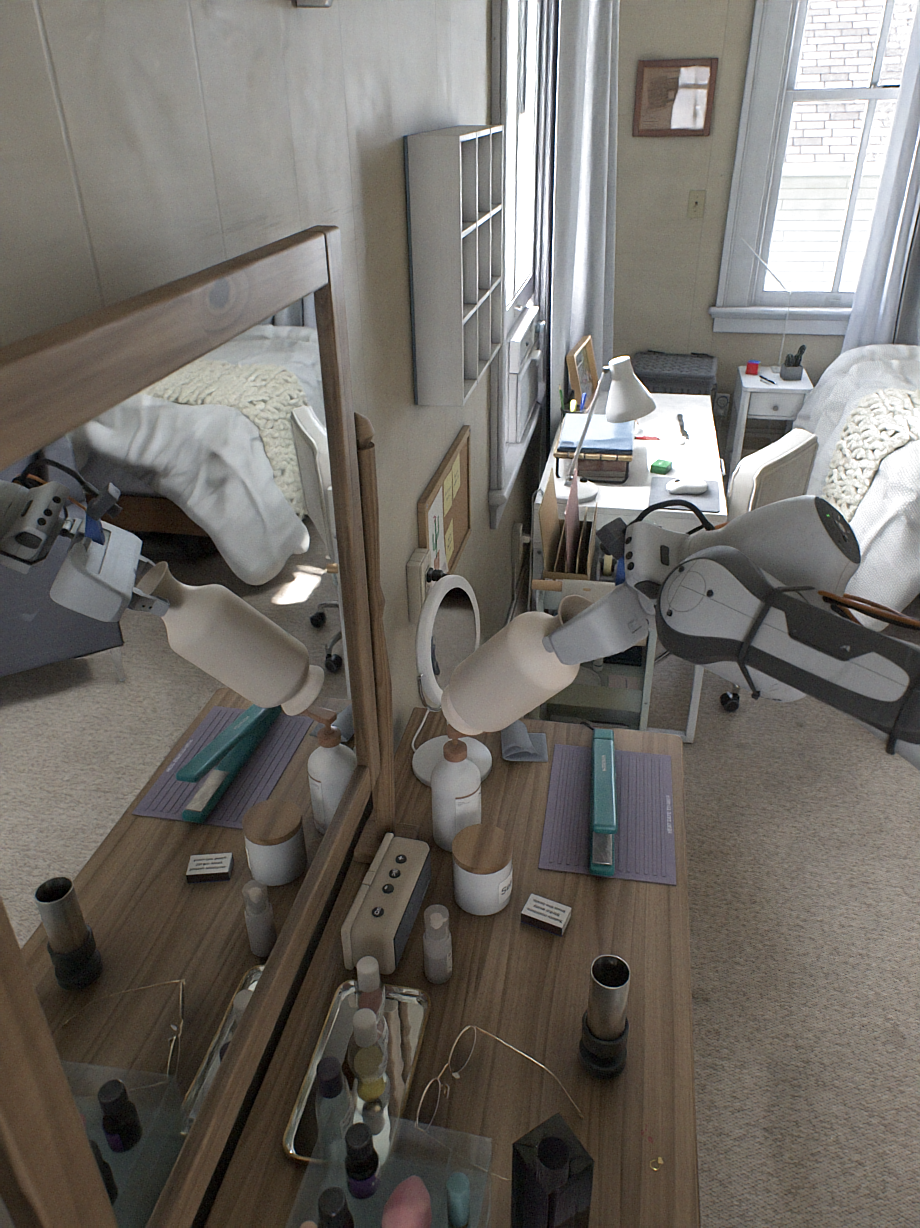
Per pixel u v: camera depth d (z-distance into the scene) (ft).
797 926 7.187
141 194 2.181
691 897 7.446
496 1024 3.462
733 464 14.358
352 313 3.812
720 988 6.700
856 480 10.448
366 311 4.001
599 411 10.486
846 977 6.781
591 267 10.567
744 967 6.858
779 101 13.088
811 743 9.178
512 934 3.826
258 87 2.764
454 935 3.824
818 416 12.824
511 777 4.697
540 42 9.235
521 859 4.196
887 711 1.998
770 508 2.656
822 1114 5.896
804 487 9.252
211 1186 3.129
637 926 3.857
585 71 9.281
